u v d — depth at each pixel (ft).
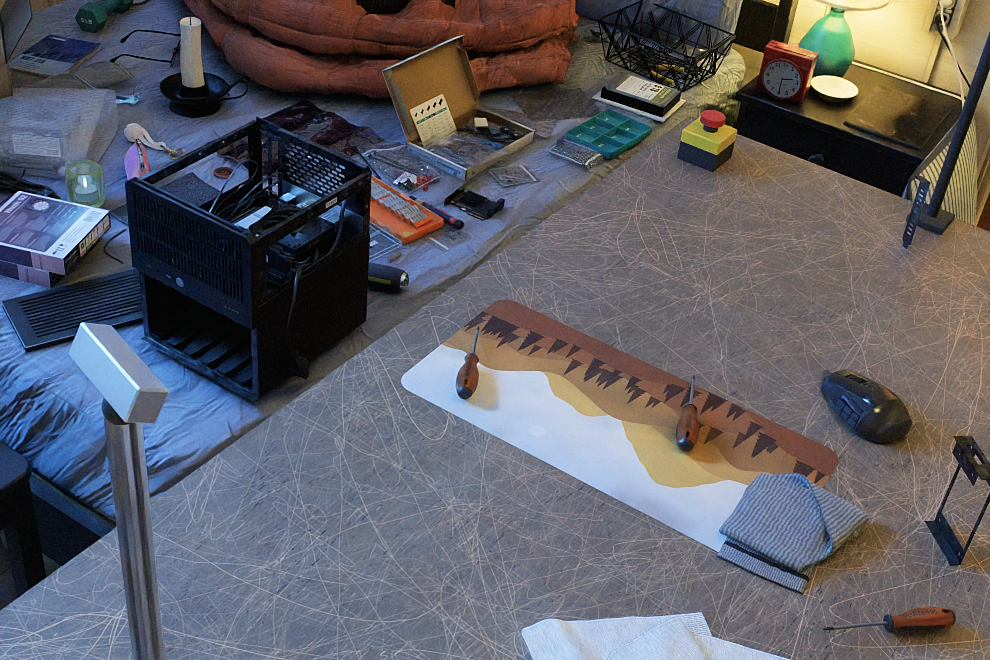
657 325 5.614
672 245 6.154
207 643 4.013
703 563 4.493
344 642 4.068
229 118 8.343
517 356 5.337
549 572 4.391
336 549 4.382
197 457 5.843
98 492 6.339
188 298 6.538
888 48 9.863
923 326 5.805
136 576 3.295
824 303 5.878
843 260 6.193
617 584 4.376
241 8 8.655
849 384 5.223
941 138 9.033
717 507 4.724
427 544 4.441
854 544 4.640
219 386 6.195
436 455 4.808
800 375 5.422
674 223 6.319
